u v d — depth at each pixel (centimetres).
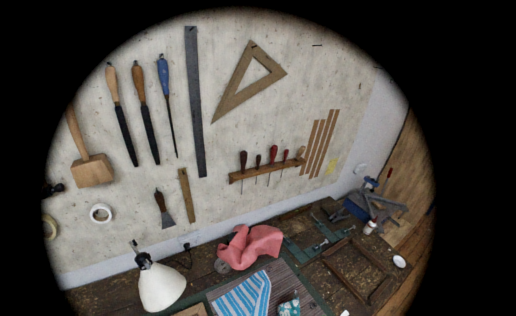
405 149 145.3
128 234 72.8
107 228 66.1
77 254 65.4
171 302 49.2
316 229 115.0
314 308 76.3
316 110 79.7
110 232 67.8
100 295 75.9
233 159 75.3
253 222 118.4
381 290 80.7
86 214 58.4
